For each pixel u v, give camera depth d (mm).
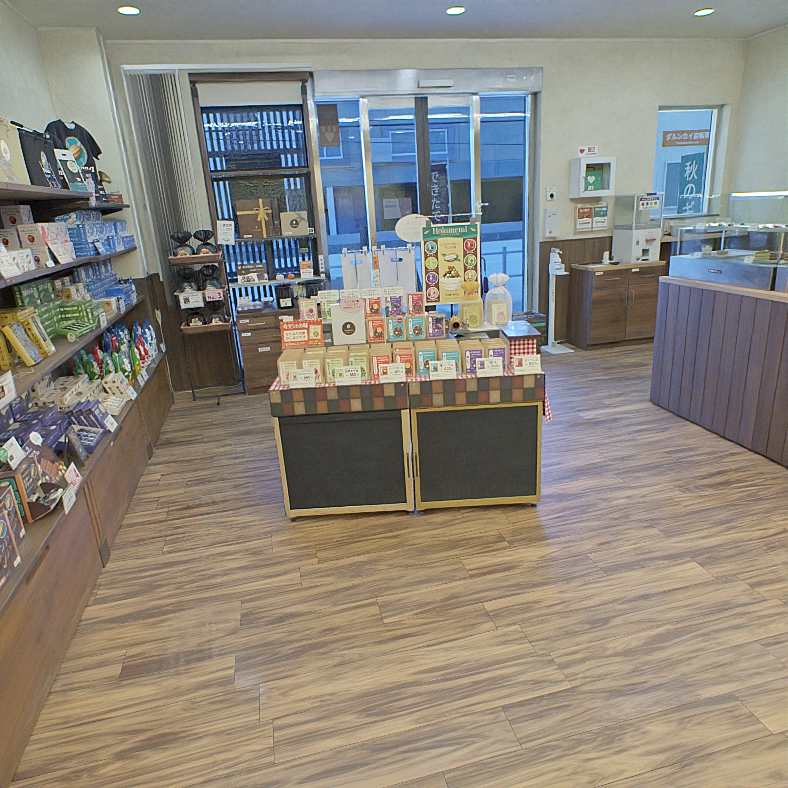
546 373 4917
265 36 4382
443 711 1728
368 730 1681
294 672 1909
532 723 1670
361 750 1621
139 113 4271
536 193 5406
